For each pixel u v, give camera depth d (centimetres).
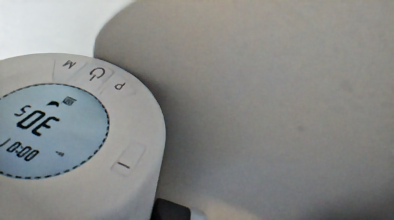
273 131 11.5
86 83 11.5
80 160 9.3
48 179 8.7
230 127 12.0
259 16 10.3
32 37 13.4
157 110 11.0
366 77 9.9
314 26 9.9
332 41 9.9
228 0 10.4
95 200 8.4
